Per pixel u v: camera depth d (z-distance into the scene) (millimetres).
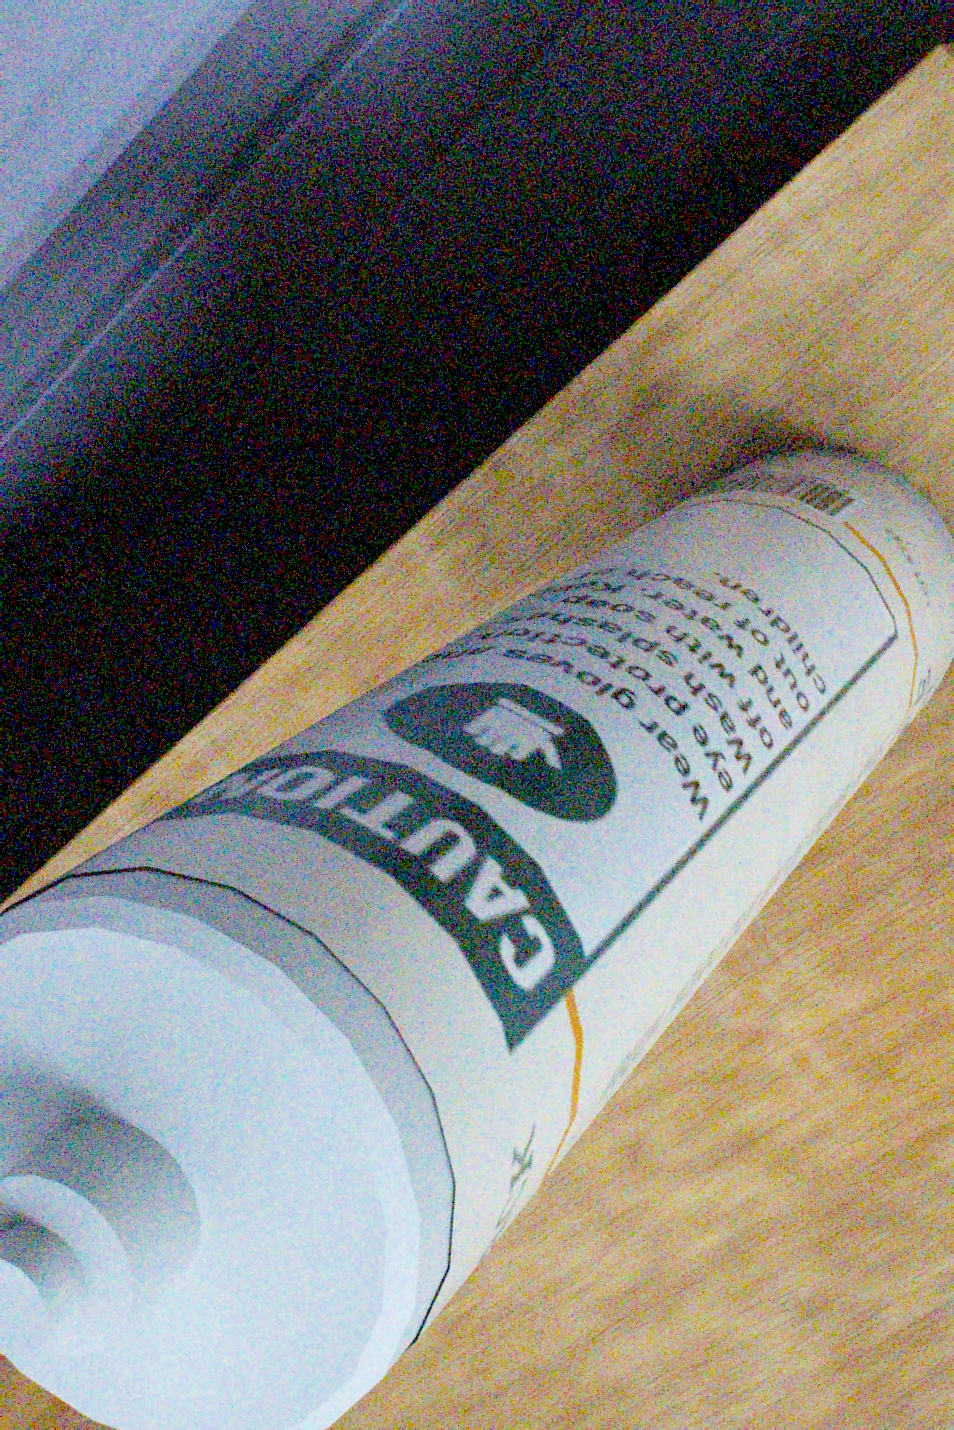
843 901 379
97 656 645
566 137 698
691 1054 398
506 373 984
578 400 374
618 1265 416
